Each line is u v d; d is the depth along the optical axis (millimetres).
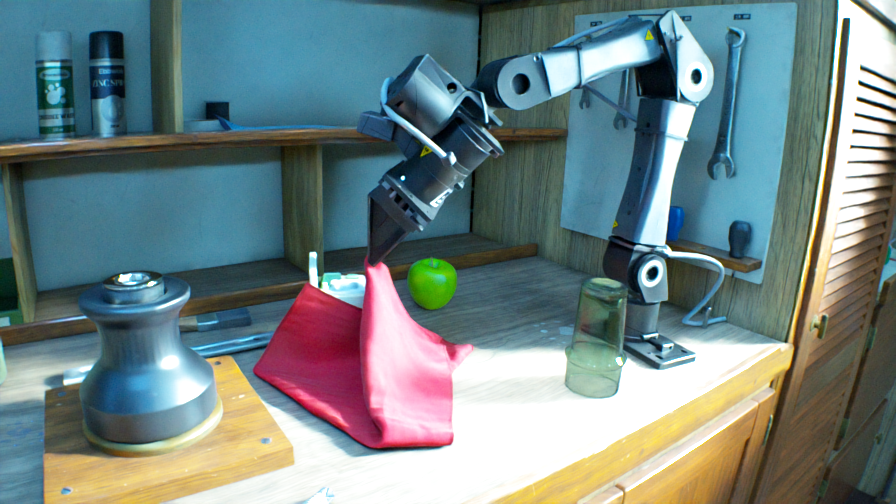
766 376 736
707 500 751
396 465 509
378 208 666
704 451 676
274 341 681
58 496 389
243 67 1013
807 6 701
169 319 479
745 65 789
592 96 1044
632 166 746
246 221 1090
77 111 862
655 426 568
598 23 1005
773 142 772
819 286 799
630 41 643
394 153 1248
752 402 757
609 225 1052
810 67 715
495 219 1343
